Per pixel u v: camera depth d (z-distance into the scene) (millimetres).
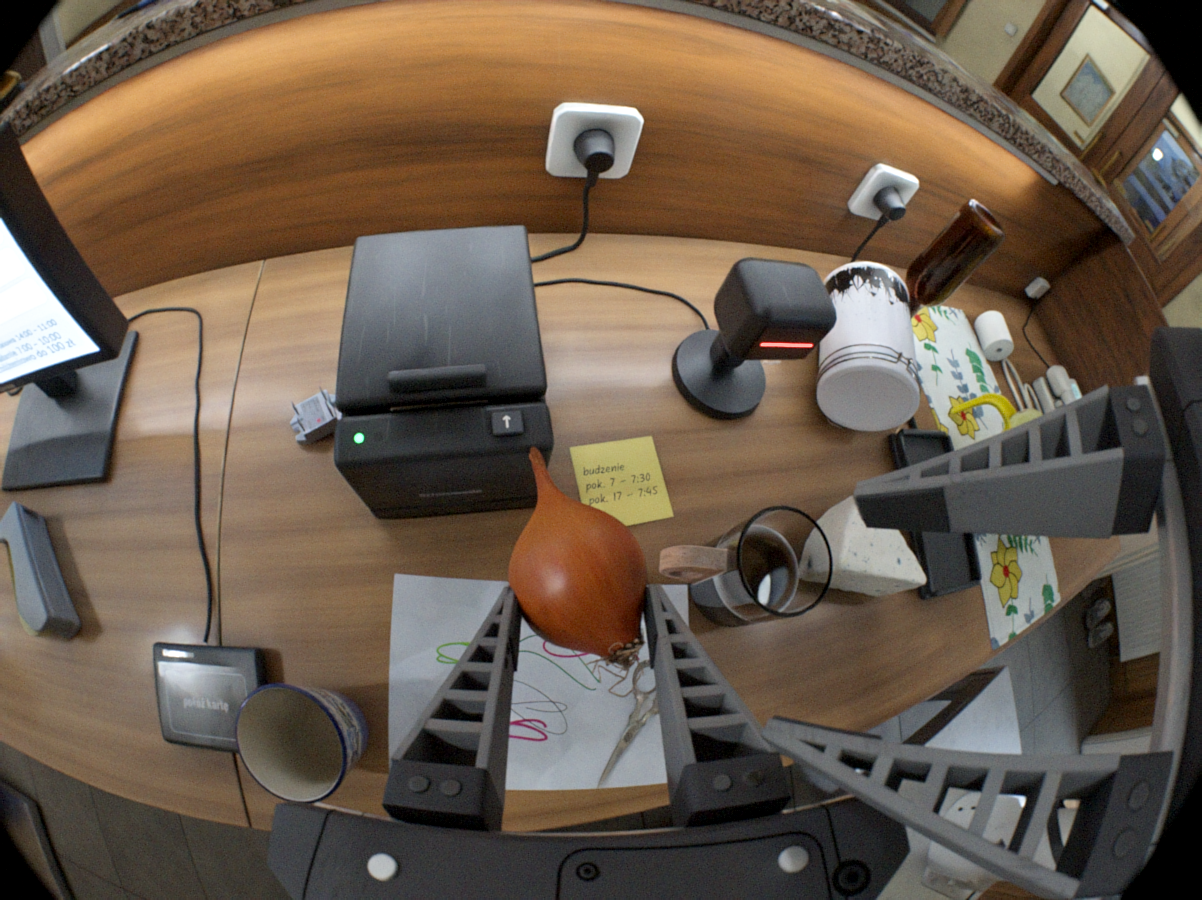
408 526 389
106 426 344
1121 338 527
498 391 306
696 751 108
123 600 304
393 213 463
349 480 295
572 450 437
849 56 293
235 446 383
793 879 60
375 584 366
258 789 277
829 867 60
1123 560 940
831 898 54
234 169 344
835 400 459
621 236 551
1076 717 1181
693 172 475
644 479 438
